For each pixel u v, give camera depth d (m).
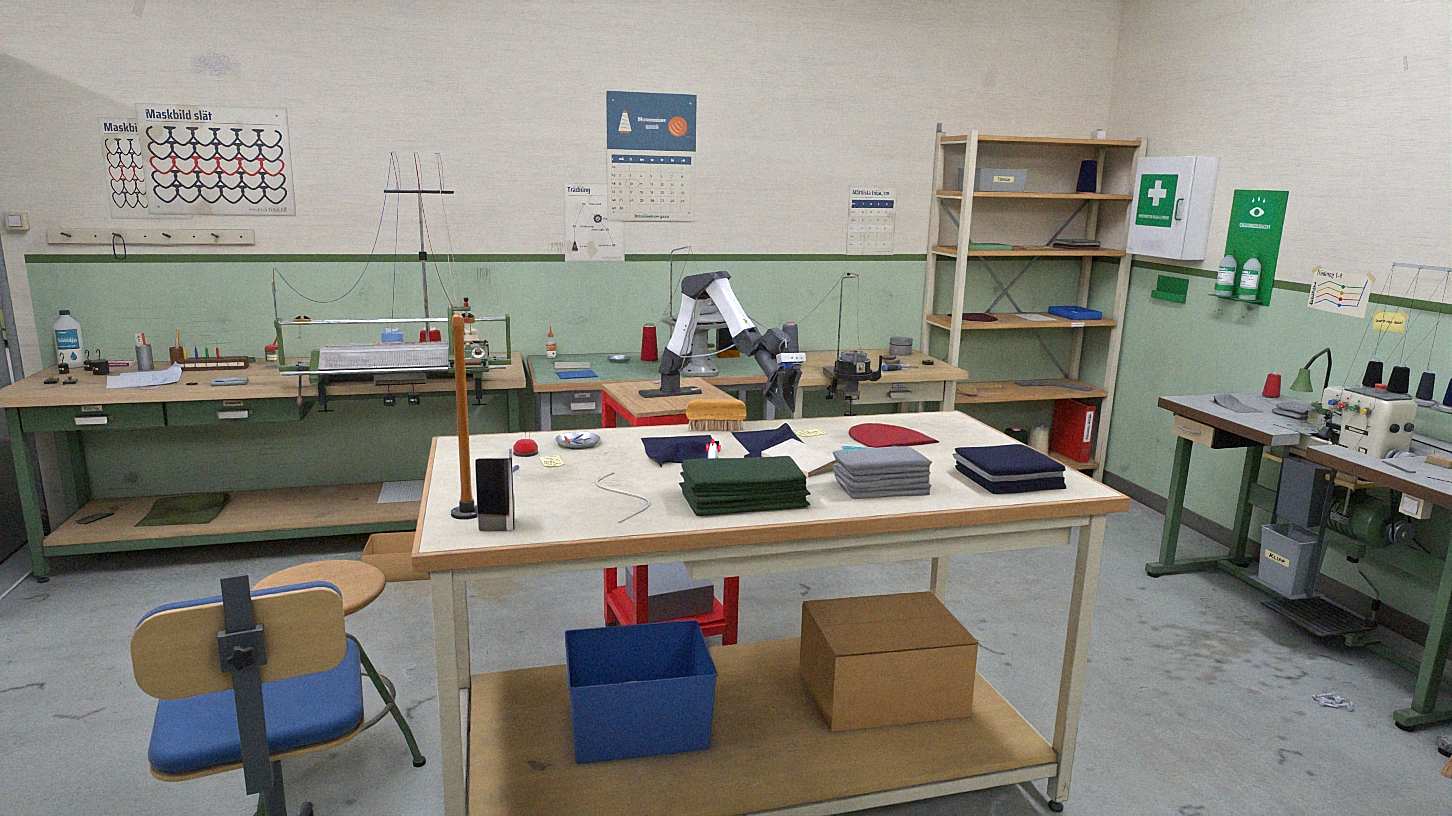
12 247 3.580
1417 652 3.148
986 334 4.816
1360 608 3.416
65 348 3.619
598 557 1.816
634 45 4.002
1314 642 3.201
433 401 4.150
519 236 4.072
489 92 3.894
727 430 2.544
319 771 2.398
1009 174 4.313
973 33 4.393
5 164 3.507
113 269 3.688
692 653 2.475
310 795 2.306
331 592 1.645
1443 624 2.616
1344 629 3.112
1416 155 3.155
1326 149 3.490
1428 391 3.009
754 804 2.069
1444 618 2.612
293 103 3.712
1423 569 3.035
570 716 2.381
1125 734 2.641
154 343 3.793
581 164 4.066
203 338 3.837
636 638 2.433
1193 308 4.178
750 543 1.851
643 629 2.432
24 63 3.446
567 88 3.973
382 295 3.981
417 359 3.391
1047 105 4.587
